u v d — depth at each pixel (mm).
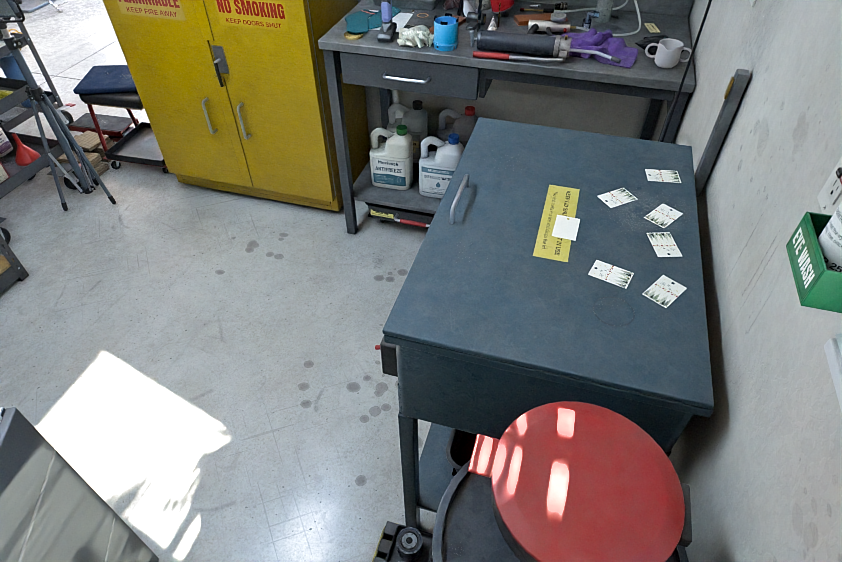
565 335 979
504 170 1349
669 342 966
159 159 2944
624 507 728
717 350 1028
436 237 1172
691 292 1051
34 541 942
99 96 2684
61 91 3676
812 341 689
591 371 924
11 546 883
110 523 1209
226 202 2788
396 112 2756
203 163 2681
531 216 1220
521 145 1429
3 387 2007
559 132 1474
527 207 1243
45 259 2496
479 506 882
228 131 2498
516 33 1832
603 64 1801
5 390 1998
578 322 1000
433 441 1647
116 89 2672
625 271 1092
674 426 957
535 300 1040
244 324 2211
